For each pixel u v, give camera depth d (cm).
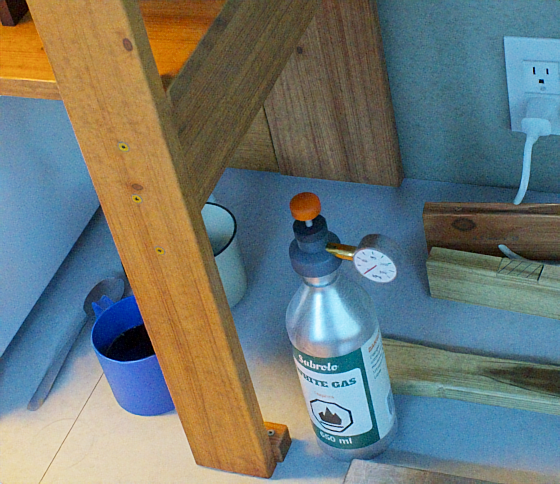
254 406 113.9
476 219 131.1
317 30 133.5
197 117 103.8
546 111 129.9
